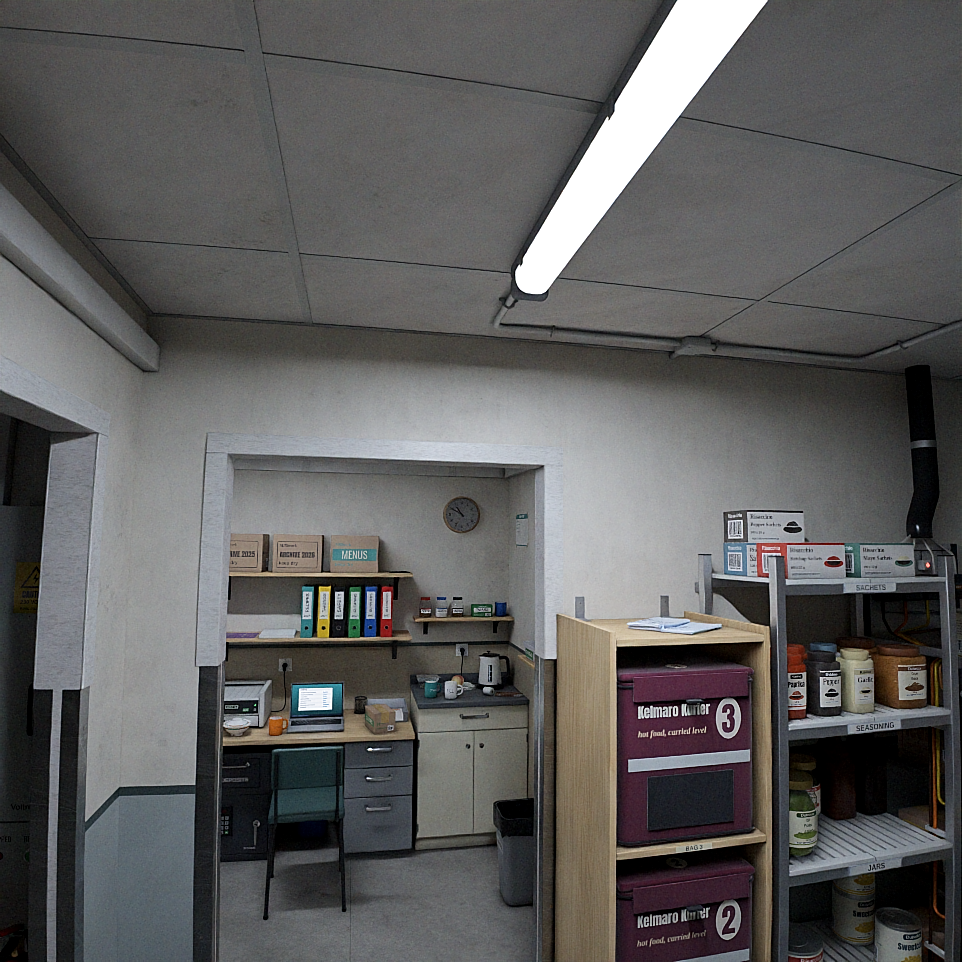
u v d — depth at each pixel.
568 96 0.879
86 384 1.369
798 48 0.772
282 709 3.956
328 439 1.815
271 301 1.660
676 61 0.708
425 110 0.913
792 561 1.661
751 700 1.611
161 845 1.613
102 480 1.465
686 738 1.518
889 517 2.191
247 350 1.800
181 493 1.722
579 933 1.593
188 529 1.716
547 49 0.791
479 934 2.808
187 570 1.704
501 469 4.425
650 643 1.509
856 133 0.934
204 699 1.675
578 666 1.689
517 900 3.041
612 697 1.475
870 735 1.911
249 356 1.800
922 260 1.351
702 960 1.465
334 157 1.029
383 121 0.938
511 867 3.045
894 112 0.881
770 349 1.987
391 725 3.586
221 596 1.727
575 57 0.804
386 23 0.750
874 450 2.207
